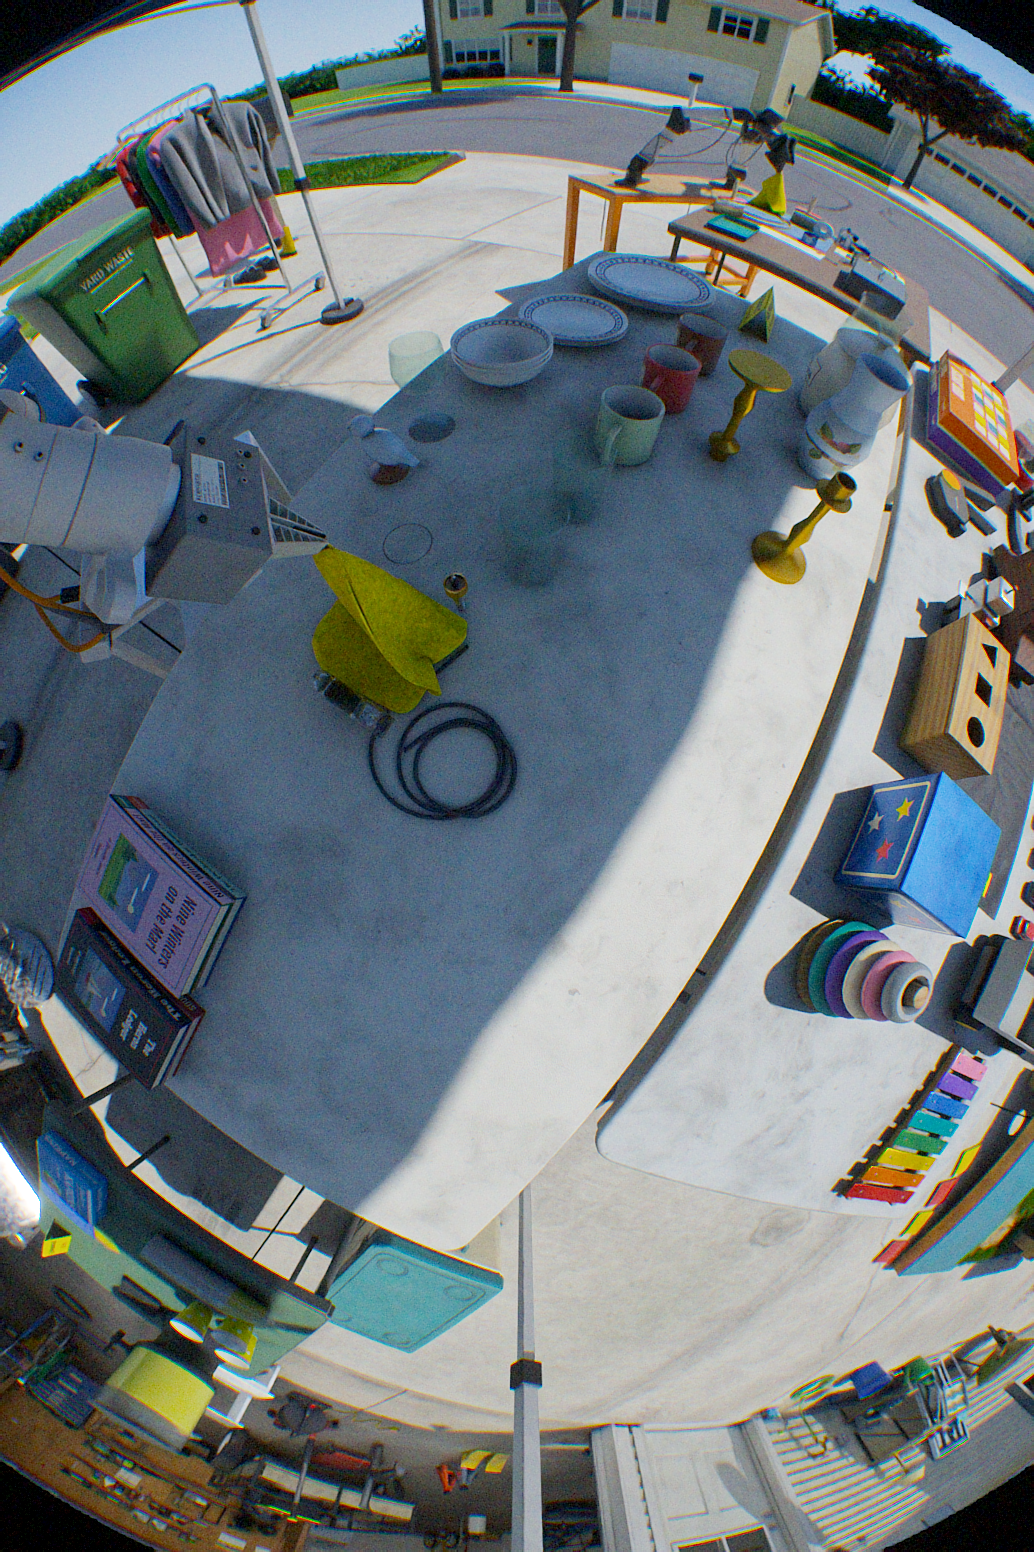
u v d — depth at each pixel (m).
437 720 0.564
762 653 0.573
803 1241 1.078
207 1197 1.117
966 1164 1.062
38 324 0.793
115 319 0.999
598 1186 1.151
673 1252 1.099
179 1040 0.483
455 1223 0.484
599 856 0.546
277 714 0.567
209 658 0.577
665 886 0.541
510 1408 0.918
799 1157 0.489
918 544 0.599
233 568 0.263
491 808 0.548
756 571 0.587
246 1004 0.524
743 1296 1.042
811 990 0.487
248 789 0.556
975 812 0.408
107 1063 1.181
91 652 0.268
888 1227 1.056
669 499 0.599
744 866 0.543
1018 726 0.559
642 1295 1.066
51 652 1.367
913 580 0.590
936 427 0.585
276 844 0.548
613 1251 1.107
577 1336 1.030
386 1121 0.507
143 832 0.490
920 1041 0.506
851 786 0.553
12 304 0.584
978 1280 0.875
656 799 0.553
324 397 1.476
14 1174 0.537
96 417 1.543
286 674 0.572
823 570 0.588
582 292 0.670
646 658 0.572
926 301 0.784
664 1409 0.883
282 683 0.571
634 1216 1.130
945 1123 0.456
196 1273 0.428
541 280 1.581
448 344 1.507
